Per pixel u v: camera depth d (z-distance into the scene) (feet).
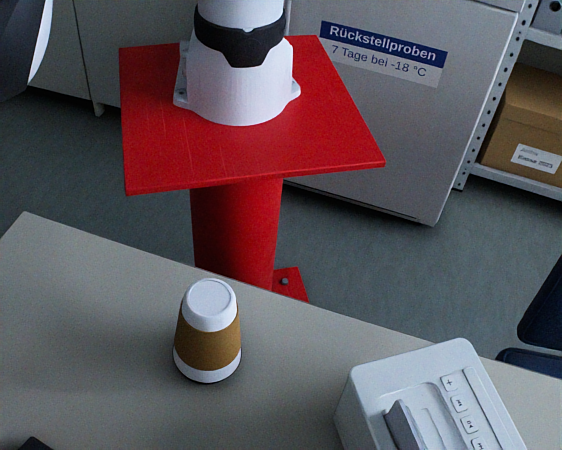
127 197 5.506
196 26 2.217
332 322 1.876
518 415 1.685
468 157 5.584
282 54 2.366
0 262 1.924
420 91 4.219
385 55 4.092
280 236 5.320
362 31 4.009
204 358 1.552
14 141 5.955
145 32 5.180
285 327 1.849
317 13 4.020
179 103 2.489
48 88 6.162
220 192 2.731
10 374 1.642
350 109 2.589
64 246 1.999
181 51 2.528
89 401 1.614
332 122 2.510
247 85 2.324
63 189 5.514
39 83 6.148
